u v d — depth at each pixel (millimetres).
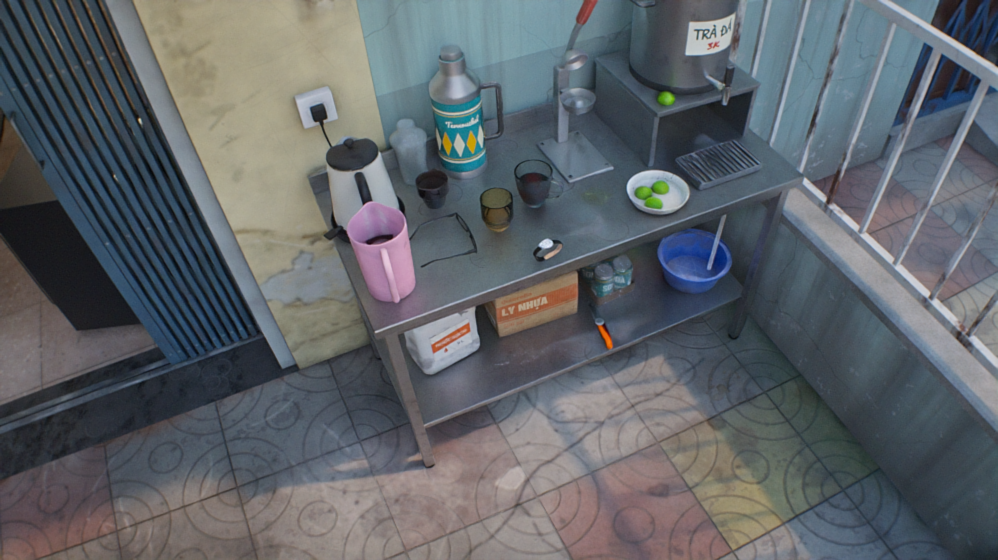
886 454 1944
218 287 2194
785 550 1848
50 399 2280
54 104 1546
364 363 2338
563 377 2269
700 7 1517
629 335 2095
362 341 2363
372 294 1545
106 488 2052
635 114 1761
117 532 1954
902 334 1725
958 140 1408
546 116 1934
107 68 1548
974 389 1585
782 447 2059
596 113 1960
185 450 2139
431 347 1934
